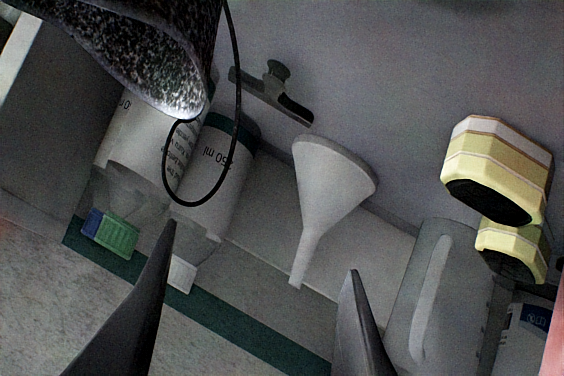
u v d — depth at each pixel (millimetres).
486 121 295
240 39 368
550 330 256
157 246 148
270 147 540
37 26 370
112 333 123
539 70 245
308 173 456
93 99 497
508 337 475
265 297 568
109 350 120
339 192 450
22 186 422
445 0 236
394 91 325
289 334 563
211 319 559
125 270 562
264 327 562
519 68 250
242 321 561
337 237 550
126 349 121
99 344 120
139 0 159
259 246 542
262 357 556
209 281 567
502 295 551
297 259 459
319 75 355
